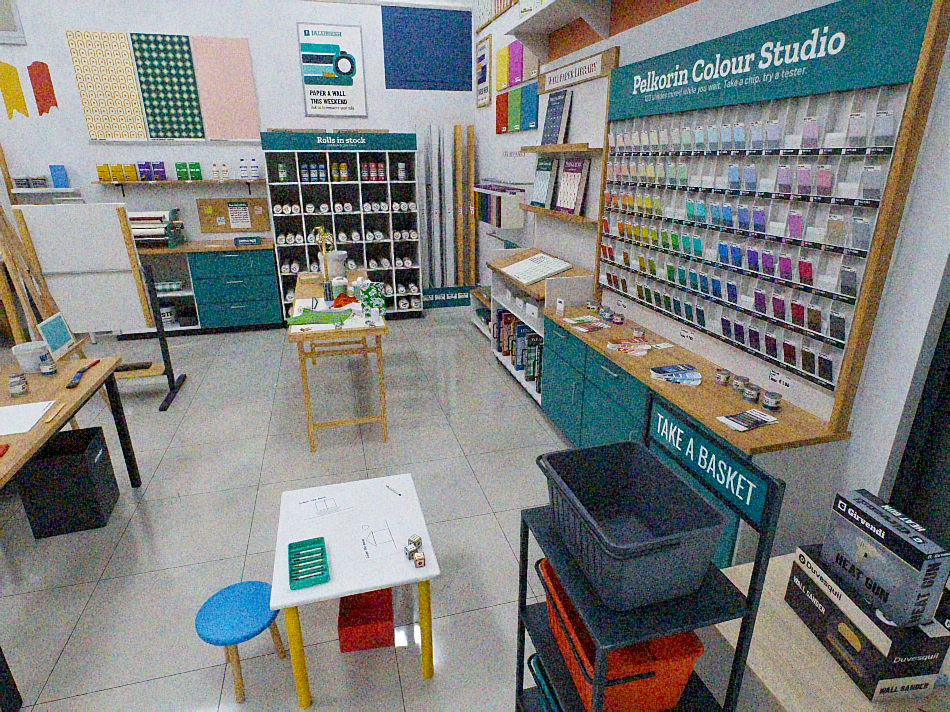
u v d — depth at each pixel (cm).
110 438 359.5
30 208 361.4
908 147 161.8
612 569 113.0
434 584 235.7
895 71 162.4
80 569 244.9
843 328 188.2
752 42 213.4
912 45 157.2
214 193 576.1
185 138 550.2
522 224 478.9
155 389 435.7
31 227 366.2
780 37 200.6
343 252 457.9
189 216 577.0
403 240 590.6
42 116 516.5
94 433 284.5
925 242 166.0
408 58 582.1
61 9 494.6
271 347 531.6
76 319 397.8
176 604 225.5
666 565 115.5
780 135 211.5
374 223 628.3
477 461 331.0
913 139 161.3
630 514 150.2
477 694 187.3
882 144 170.4
